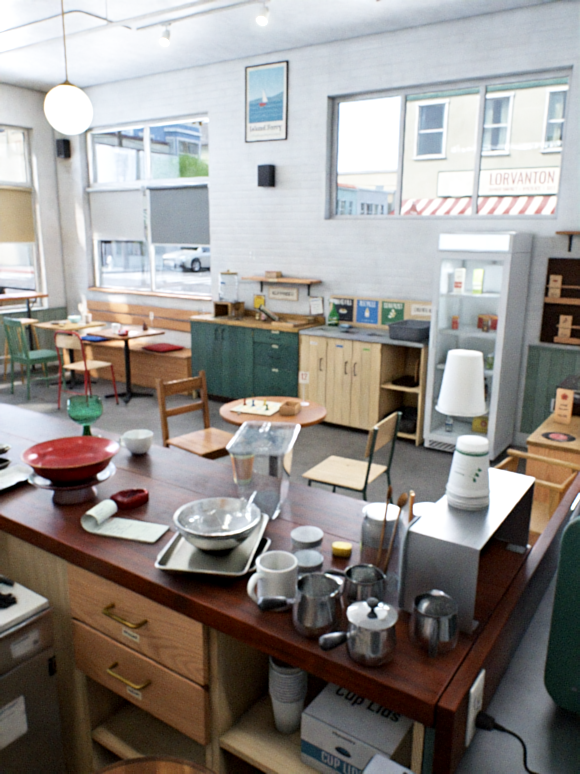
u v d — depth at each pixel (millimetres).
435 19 5133
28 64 6667
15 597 1498
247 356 6416
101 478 1741
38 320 8355
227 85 6496
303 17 5135
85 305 8457
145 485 1843
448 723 989
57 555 1523
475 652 1118
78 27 5452
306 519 1637
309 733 1261
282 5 4873
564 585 1116
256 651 1425
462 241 4841
